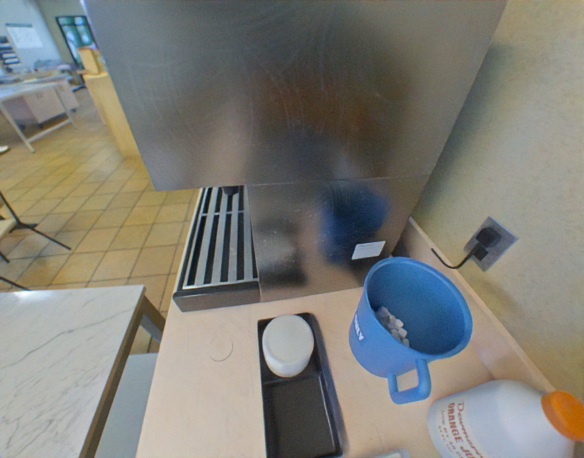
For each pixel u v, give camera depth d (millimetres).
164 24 181
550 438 200
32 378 427
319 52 220
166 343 459
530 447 208
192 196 2392
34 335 496
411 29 218
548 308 341
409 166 342
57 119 4619
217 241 615
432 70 250
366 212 393
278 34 203
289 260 443
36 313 539
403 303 481
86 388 426
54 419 379
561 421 191
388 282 462
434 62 244
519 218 383
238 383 410
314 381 416
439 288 397
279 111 253
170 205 2247
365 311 364
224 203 755
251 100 239
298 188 331
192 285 503
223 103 235
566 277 315
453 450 299
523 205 374
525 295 378
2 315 525
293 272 474
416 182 368
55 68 6482
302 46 213
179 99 224
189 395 389
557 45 296
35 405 391
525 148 362
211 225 666
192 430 349
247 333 489
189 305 488
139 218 2066
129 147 3080
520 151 371
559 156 314
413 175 357
